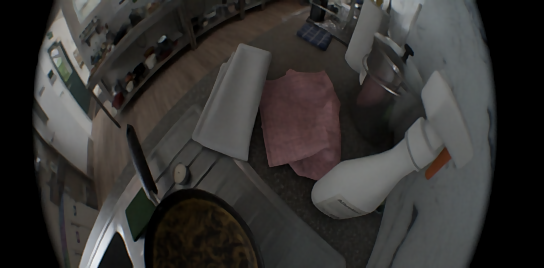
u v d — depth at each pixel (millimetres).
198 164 267
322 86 349
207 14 2124
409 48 153
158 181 239
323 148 245
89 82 587
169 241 181
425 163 51
